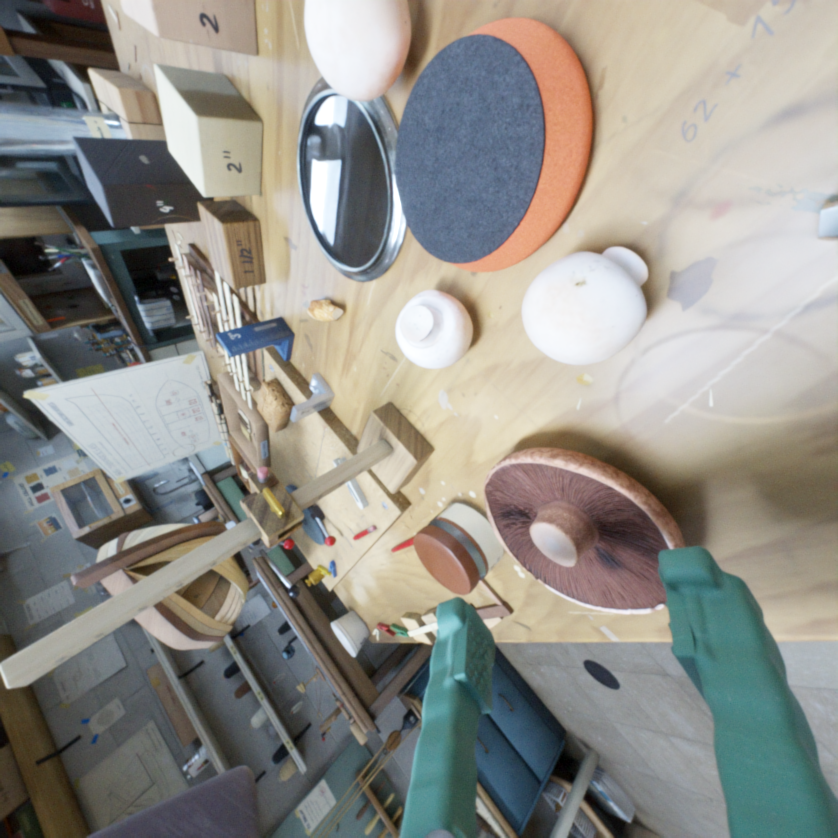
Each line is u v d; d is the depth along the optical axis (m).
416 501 0.366
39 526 2.179
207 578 0.445
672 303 0.135
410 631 0.551
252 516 0.228
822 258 0.105
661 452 0.164
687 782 1.468
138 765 1.753
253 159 0.280
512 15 0.130
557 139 0.119
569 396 0.185
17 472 2.306
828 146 0.095
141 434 0.834
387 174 0.193
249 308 0.456
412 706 1.917
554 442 0.205
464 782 0.111
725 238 0.117
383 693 1.783
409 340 0.187
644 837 1.861
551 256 0.159
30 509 2.214
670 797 1.603
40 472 2.344
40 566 2.075
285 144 0.256
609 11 0.113
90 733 1.769
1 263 1.400
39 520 2.196
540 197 0.129
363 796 1.908
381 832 1.807
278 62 0.225
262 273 0.373
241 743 1.908
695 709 1.253
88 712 1.807
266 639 2.198
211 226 0.329
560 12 0.121
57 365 2.299
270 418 0.484
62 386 0.622
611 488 0.165
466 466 0.277
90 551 2.185
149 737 1.815
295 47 0.209
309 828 1.785
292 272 0.334
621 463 0.181
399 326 0.200
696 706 1.243
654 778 1.625
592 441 0.187
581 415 0.185
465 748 0.120
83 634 0.179
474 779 0.115
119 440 0.808
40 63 1.214
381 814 1.817
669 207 0.124
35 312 1.604
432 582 0.436
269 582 1.975
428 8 0.149
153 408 0.791
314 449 0.474
